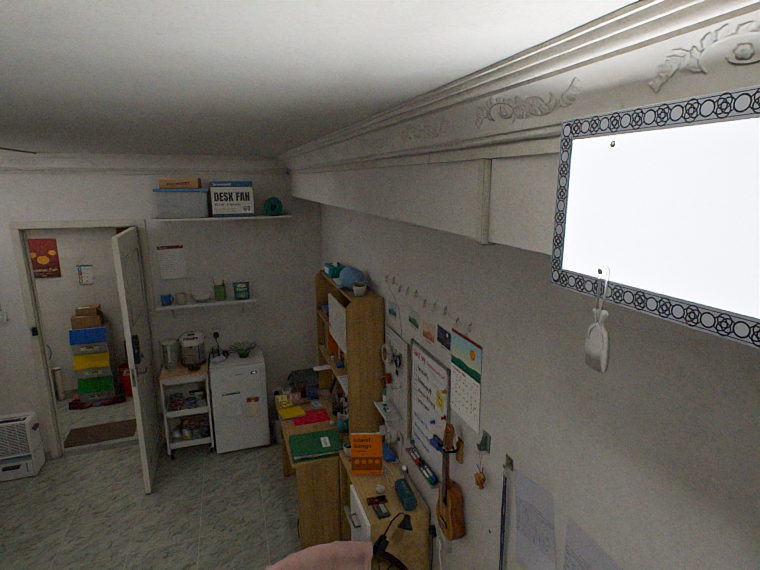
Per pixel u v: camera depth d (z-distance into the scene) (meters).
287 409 3.622
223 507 3.685
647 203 0.694
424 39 0.724
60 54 0.812
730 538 0.940
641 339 1.098
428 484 2.275
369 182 2.103
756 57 0.545
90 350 5.330
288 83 1.047
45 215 3.944
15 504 3.767
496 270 1.662
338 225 3.923
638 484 1.142
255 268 4.561
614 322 1.170
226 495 3.823
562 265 0.879
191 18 0.628
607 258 0.774
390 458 2.841
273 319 4.721
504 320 1.639
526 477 1.585
